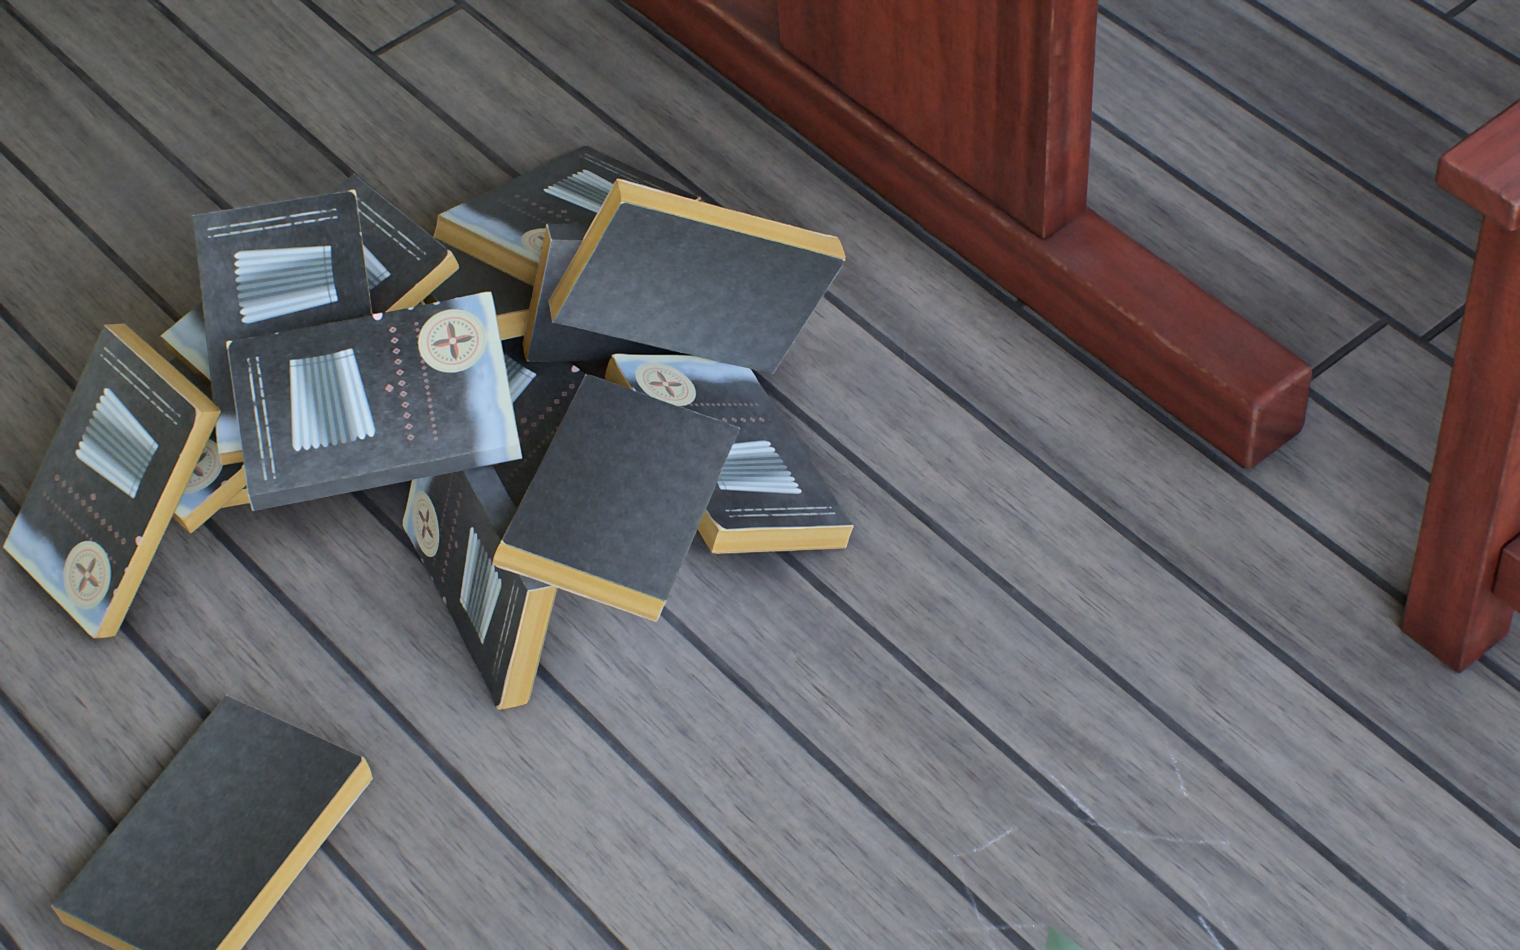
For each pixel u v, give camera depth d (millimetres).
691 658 1894
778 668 1885
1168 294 1991
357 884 1793
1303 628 1885
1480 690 1846
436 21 2329
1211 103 2218
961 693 1864
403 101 2268
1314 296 2079
